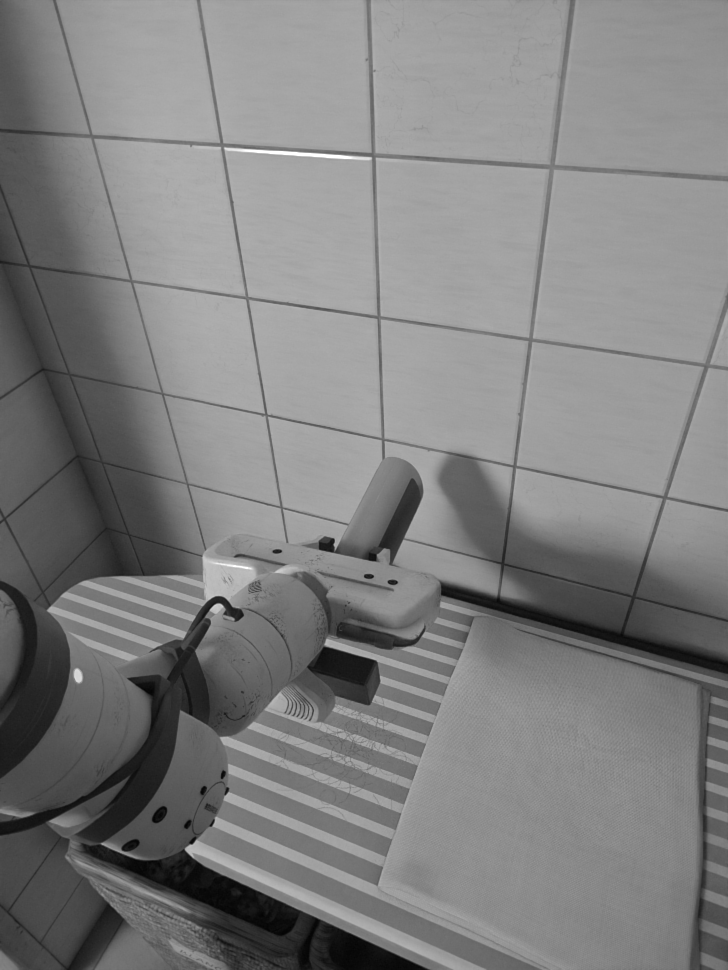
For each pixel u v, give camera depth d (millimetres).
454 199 576
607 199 531
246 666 425
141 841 324
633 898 555
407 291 646
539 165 535
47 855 1158
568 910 551
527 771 641
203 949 967
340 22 527
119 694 291
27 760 237
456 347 663
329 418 783
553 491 724
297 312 709
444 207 584
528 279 594
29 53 644
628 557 740
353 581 548
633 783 628
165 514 1029
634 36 463
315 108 574
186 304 760
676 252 536
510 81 507
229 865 592
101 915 1355
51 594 1034
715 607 737
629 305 575
